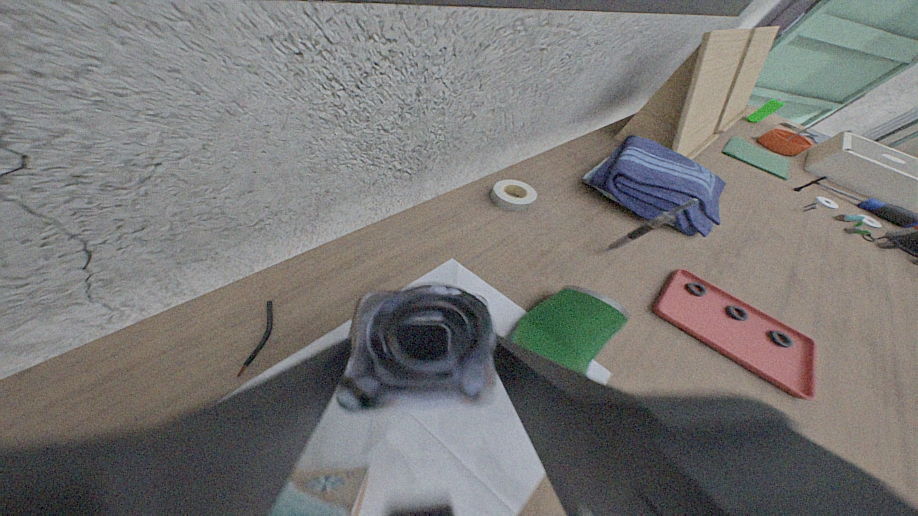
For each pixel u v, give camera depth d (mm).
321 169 221
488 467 181
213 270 238
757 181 530
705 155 563
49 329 187
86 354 180
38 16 91
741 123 739
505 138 383
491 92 278
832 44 1341
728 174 526
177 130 141
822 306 340
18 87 100
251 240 237
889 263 431
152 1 103
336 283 242
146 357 184
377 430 182
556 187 395
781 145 632
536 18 233
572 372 78
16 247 138
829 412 251
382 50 173
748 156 589
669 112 450
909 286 401
